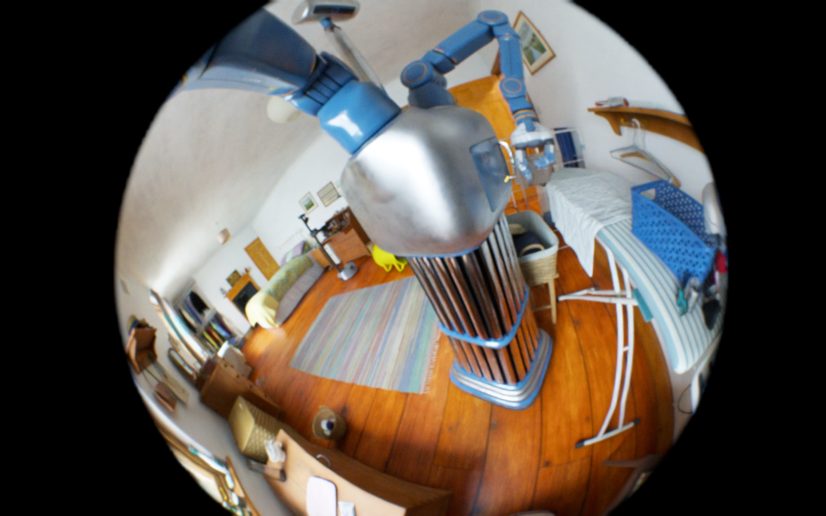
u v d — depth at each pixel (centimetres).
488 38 22.1
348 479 38.3
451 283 48.0
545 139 29.7
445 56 28.6
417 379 119.2
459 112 27.3
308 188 346.1
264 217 428.1
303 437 100.9
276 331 310.0
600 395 52.1
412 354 139.4
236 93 46.0
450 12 50.9
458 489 48.9
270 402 123.7
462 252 38.6
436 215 30.3
